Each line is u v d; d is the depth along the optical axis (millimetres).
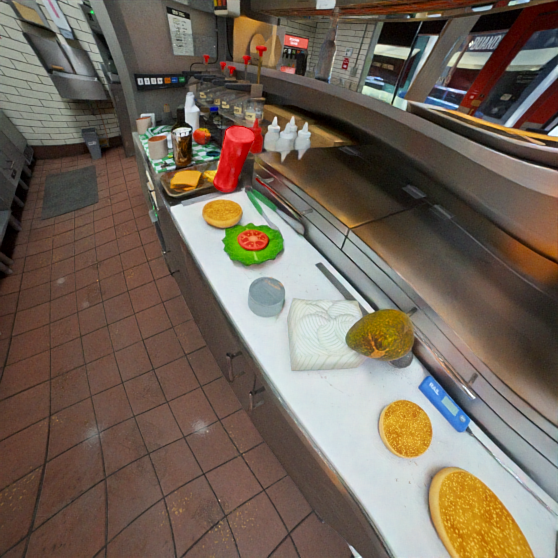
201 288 739
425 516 269
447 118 465
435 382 388
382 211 561
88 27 2143
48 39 2167
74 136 2674
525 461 317
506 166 405
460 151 465
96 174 2491
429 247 499
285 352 420
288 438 559
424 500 279
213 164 830
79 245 1715
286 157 688
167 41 968
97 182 2369
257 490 913
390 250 469
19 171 2020
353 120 778
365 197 593
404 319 308
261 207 643
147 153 899
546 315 414
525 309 418
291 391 377
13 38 2100
